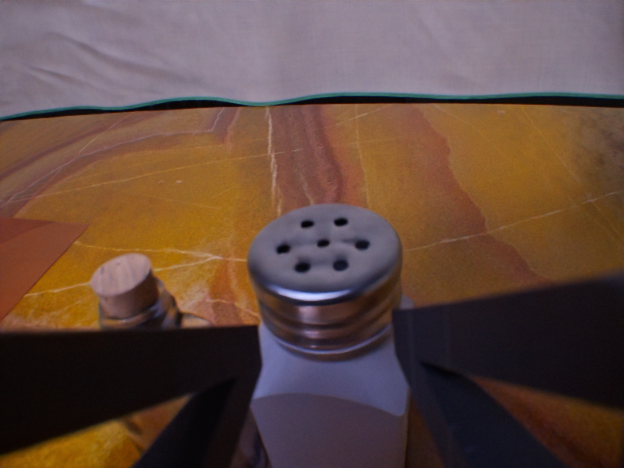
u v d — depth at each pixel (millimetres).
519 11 376
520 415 176
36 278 278
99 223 322
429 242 268
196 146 404
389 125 396
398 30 408
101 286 109
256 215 308
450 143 360
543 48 394
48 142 459
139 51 470
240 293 251
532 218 275
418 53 415
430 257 258
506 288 232
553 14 375
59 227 323
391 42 416
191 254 282
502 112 398
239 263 271
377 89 448
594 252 245
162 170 375
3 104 535
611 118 372
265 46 427
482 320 52
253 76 447
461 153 346
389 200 306
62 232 317
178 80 490
